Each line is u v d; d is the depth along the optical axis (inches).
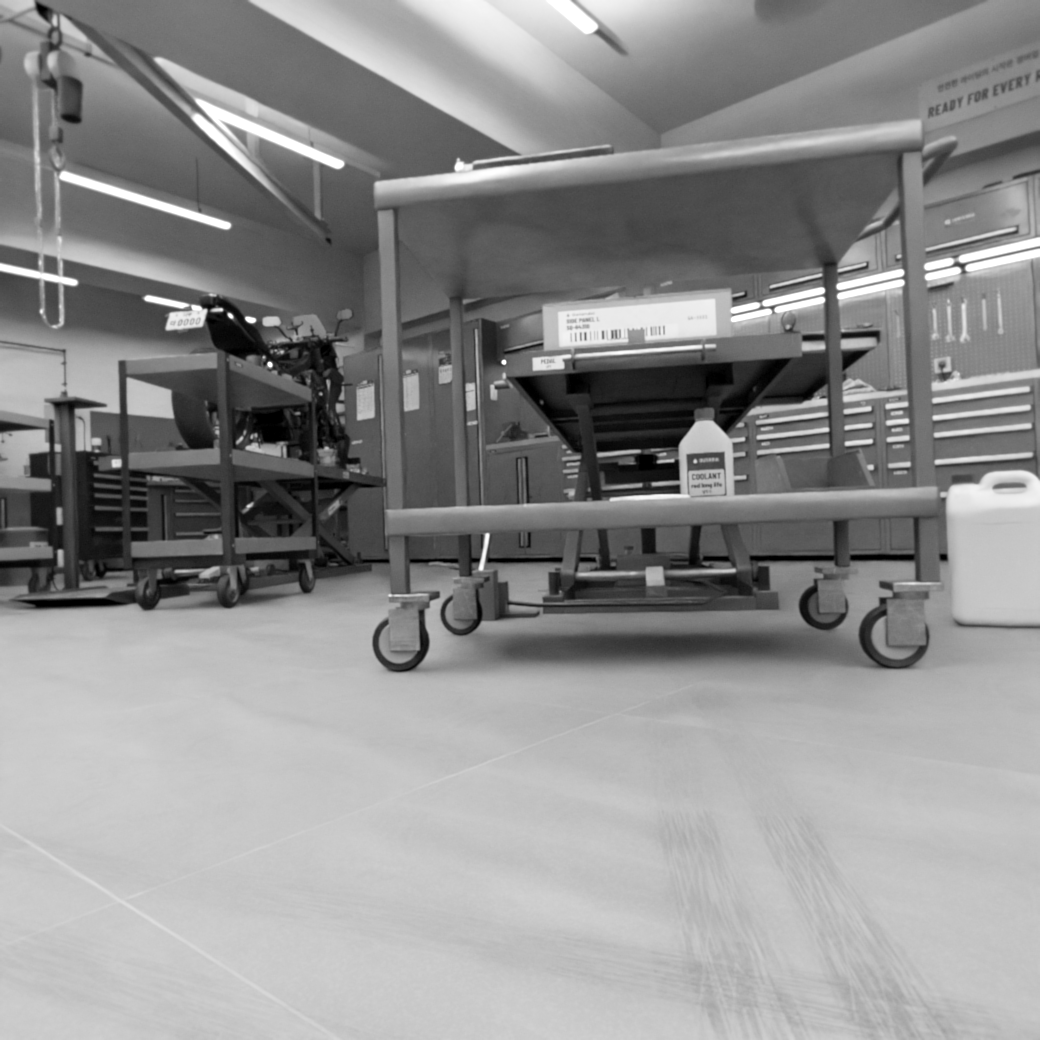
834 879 19.50
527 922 17.90
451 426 258.36
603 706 39.62
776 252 62.44
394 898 19.33
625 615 81.41
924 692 40.18
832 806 24.52
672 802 25.39
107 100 193.18
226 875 21.03
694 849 21.62
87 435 312.39
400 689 45.98
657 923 17.64
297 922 18.29
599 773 28.70
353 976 15.94
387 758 31.66
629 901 18.73
